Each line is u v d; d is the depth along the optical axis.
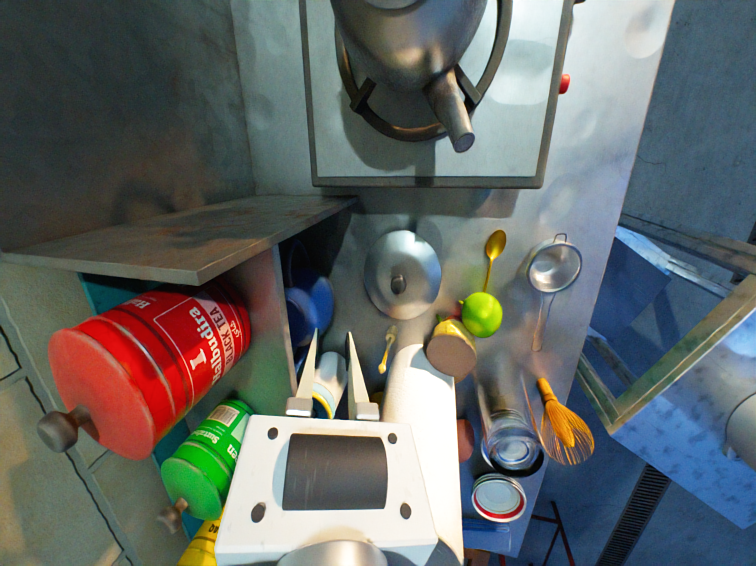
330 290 0.474
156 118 0.300
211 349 0.224
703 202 0.991
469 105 0.281
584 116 0.338
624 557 1.659
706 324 0.477
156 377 0.180
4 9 0.179
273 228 0.235
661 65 0.898
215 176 0.391
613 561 1.688
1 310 0.221
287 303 0.411
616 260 0.911
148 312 0.196
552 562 1.817
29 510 0.242
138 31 0.273
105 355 0.160
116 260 0.165
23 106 0.195
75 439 0.160
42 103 0.206
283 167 0.456
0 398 0.222
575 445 1.469
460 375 0.436
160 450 0.330
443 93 0.204
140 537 0.354
